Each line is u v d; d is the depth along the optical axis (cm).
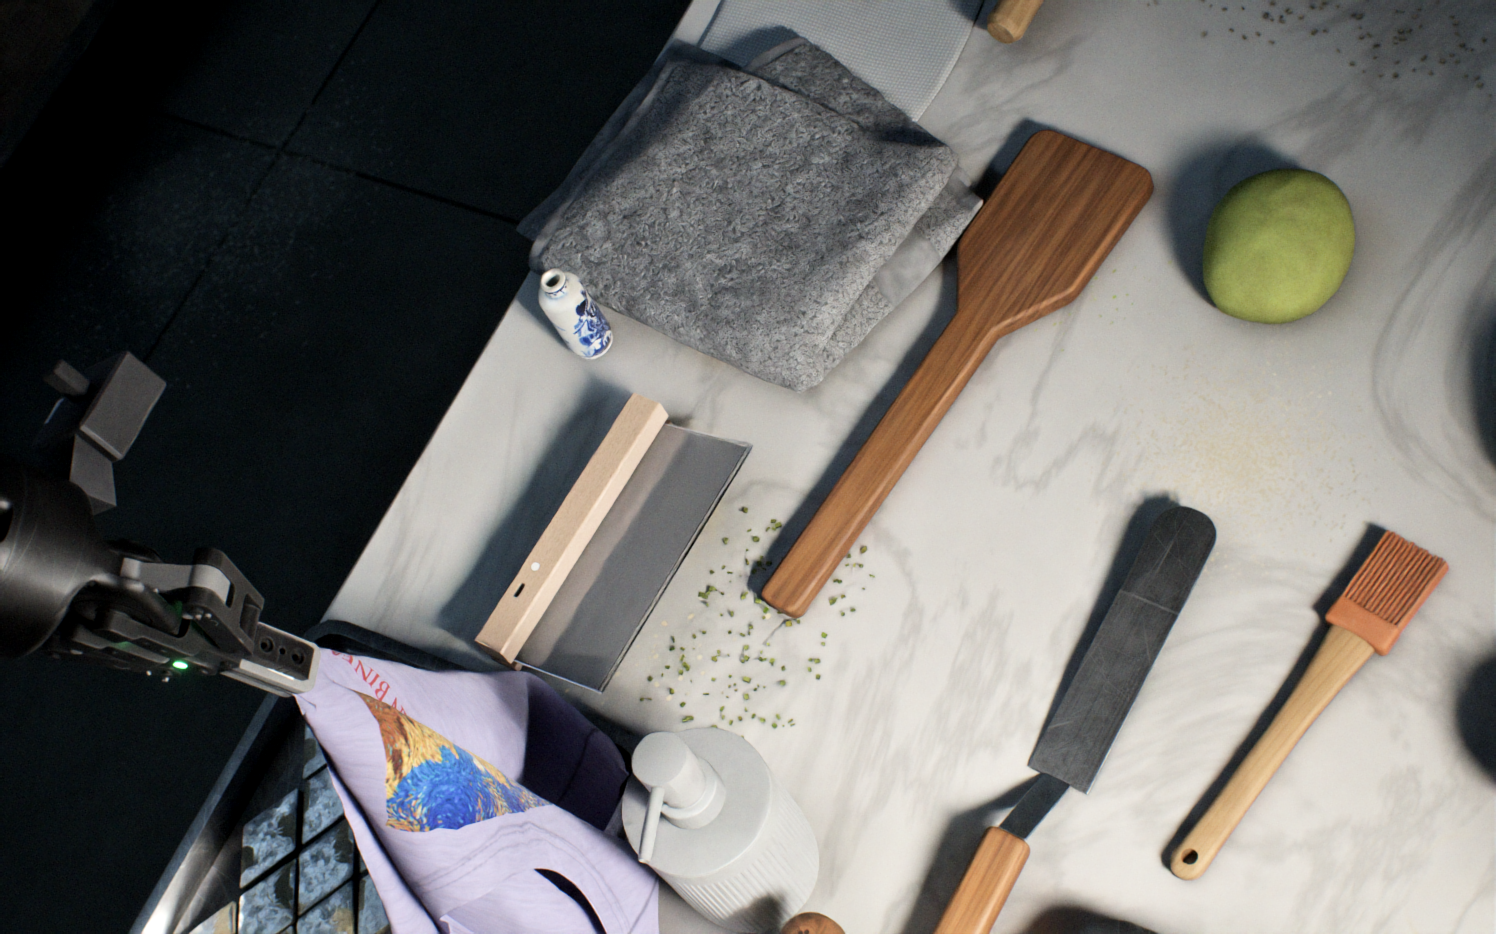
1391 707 119.8
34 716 253.2
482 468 143.6
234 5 296.0
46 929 240.2
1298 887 116.9
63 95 297.5
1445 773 117.4
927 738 126.5
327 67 286.1
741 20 154.2
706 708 131.3
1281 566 125.2
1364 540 124.5
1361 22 140.0
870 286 138.8
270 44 290.9
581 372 144.8
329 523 253.7
